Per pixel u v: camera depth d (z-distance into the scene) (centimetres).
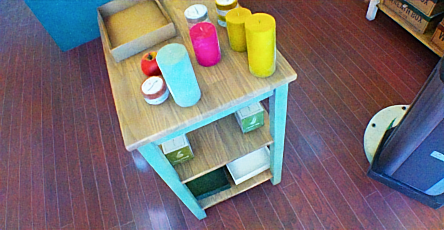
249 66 72.9
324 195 130.5
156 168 81.9
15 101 197.4
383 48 176.6
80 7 200.9
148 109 72.1
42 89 200.1
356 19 195.4
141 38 82.1
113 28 94.1
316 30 194.0
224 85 73.1
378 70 167.2
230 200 135.9
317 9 206.8
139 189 145.5
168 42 85.8
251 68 72.1
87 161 159.4
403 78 161.2
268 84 71.3
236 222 129.5
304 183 135.4
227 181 129.0
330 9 205.0
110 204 142.6
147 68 73.8
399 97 154.3
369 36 184.3
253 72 72.6
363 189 129.0
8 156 169.4
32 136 175.9
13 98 199.6
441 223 114.8
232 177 130.0
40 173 158.9
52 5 191.1
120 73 81.2
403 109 144.2
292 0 216.7
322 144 145.5
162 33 84.2
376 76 164.9
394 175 112.5
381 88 159.5
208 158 99.6
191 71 64.1
